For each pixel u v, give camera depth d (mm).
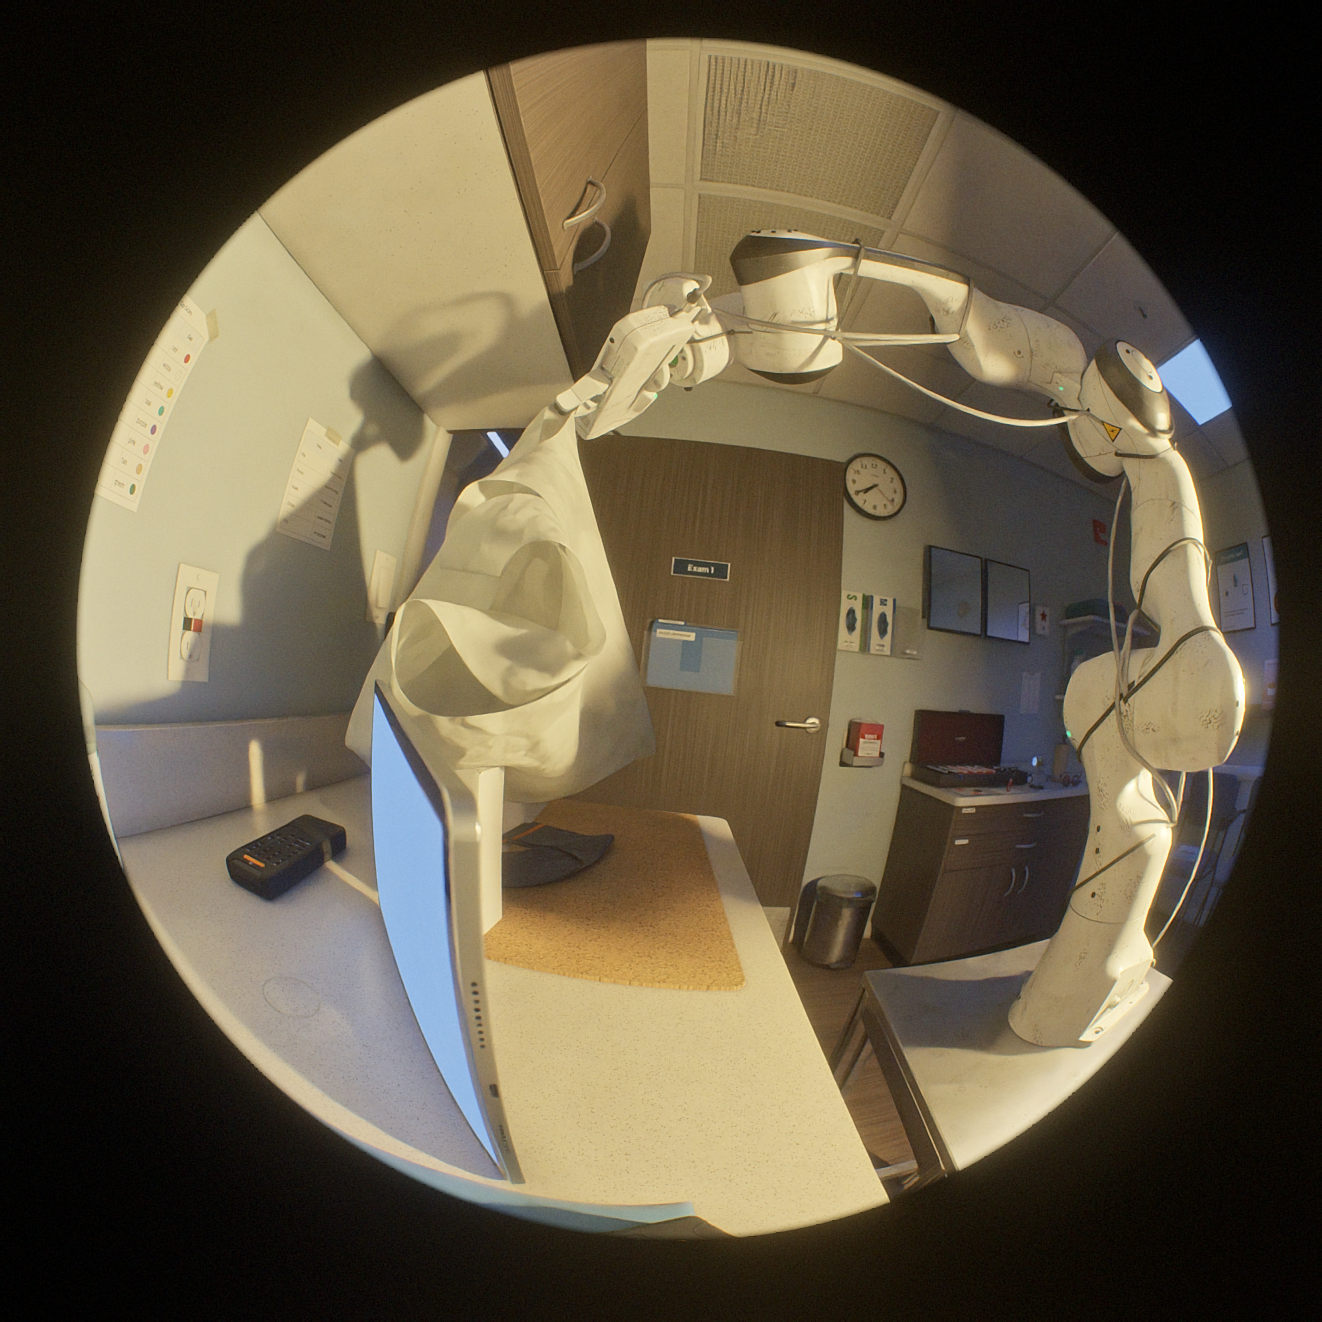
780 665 1878
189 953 105
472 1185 65
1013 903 1478
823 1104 155
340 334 444
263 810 389
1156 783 1519
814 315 399
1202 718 188
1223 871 617
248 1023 94
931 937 1469
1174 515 261
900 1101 241
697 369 470
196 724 303
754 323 406
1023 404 1637
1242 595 1008
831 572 1901
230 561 362
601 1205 73
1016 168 445
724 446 1948
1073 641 2044
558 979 280
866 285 1273
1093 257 607
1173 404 978
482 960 88
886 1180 385
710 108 602
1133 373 246
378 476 661
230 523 350
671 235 1178
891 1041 321
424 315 471
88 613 126
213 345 219
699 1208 76
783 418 2092
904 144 577
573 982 280
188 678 298
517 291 449
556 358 605
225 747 346
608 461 1952
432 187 248
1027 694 2019
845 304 385
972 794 1524
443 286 418
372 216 260
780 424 2090
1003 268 919
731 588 1903
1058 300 918
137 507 187
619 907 416
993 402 1720
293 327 343
